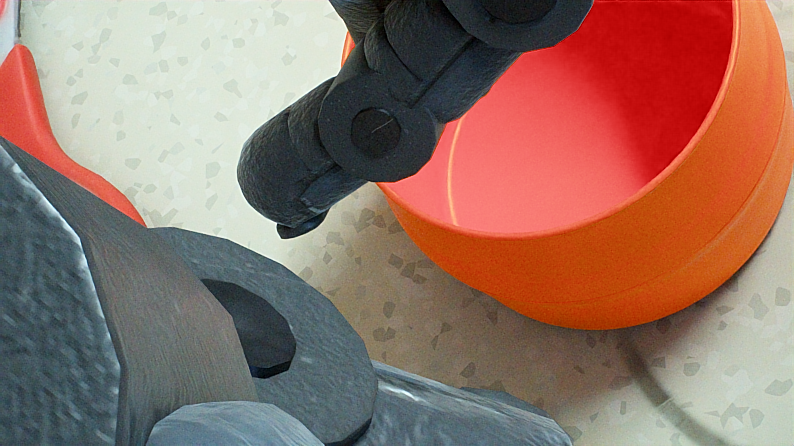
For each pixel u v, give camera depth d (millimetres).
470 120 527
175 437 56
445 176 523
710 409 478
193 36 572
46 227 55
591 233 440
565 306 469
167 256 69
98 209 62
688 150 434
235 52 565
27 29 595
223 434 58
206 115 560
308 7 561
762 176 459
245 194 340
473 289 512
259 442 58
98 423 54
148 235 69
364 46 325
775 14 509
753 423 473
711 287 482
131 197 560
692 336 486
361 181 334
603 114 514
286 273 108
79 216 57
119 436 54
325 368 103
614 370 490
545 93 522
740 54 441
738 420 474
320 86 334
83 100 578
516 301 471
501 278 462
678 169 435
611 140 510
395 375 107
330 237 532
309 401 100
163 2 580
